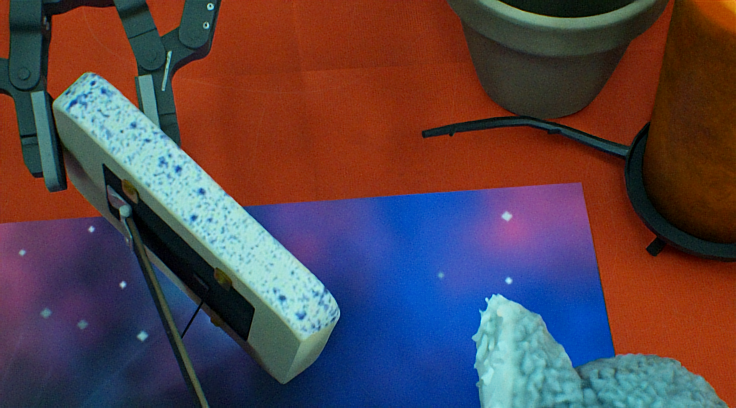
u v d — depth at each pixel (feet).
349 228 2.900
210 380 2.737
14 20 2.359
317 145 3.003
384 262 2.861
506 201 2.930
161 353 2.766
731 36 2.414
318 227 2.901
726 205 2.683
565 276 2.844
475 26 2.800
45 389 2.730
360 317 2.802
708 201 2.687
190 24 2.384
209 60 3.111
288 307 2.175
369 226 2.902
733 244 2.763
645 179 2.805
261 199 2.939
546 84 2.904
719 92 2.503
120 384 2.734
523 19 2.729
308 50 3.124
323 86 3.077
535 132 3.017
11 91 2.379
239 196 2.943
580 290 2.829
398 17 3.167
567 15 3.102
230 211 2.194
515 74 2.899
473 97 3.061
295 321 2.178
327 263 2.861
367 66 3.102
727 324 2.796
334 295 2.825
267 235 2.193
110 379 2.740
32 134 2.374
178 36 2.398
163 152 2.201
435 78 3.086
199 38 2.382
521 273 2.848
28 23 2.361
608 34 2.751
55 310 2.812
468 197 2.935
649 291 2.832
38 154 2.370
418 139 3.009
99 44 3.133
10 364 2.756
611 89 3.069
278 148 3.000
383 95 3.065
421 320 2.798
